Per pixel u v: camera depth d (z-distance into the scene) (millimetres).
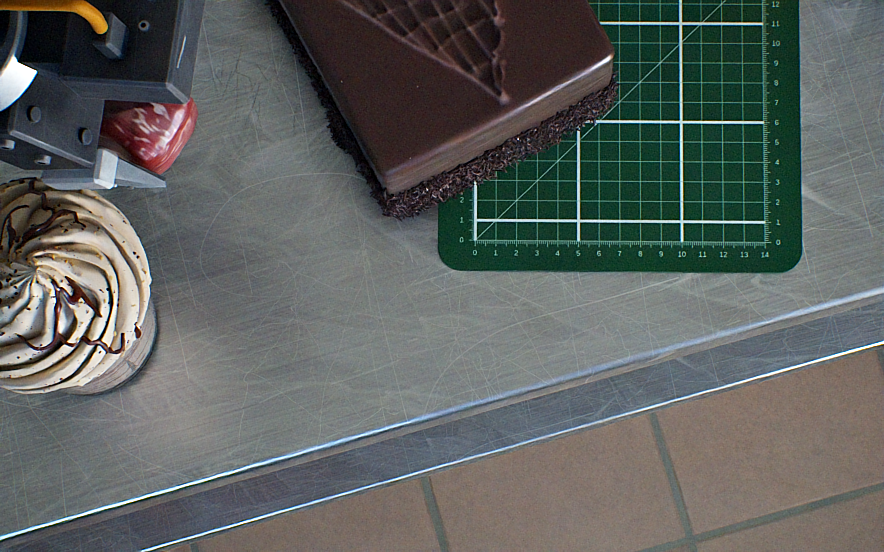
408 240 1202
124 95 874
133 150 975
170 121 978
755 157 1205
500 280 1199
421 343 1194
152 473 1185
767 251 1198
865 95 1213
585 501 2080
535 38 1112
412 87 1111
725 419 2091
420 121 1108
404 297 1198
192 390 1191
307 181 1207
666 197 1202
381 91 1111
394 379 1191
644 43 1214
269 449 1186
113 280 1040
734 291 1198
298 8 1119
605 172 1204
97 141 938
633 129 1207
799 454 2086
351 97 1111
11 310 1029
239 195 1206
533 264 1197
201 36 1218
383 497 2081
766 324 1197
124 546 1841
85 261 1040
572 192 1202
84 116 931
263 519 1847
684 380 1860
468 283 1199
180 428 1188
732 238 1199
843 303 1199
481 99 1109
